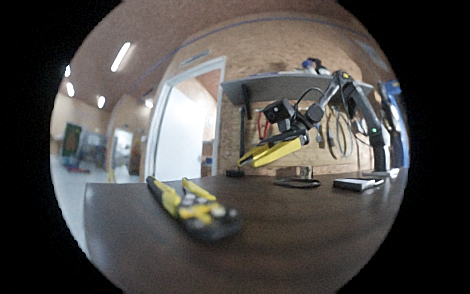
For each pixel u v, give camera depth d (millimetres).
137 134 4006
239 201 143
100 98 2628
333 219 54
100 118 3652
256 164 148
